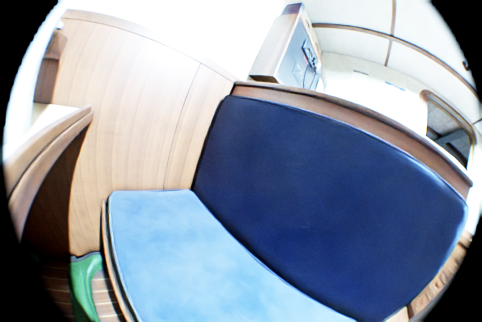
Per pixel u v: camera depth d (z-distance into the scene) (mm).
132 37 199
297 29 449
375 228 183
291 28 427
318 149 293
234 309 171
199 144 557
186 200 494
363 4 247
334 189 260
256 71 537
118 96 260
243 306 184
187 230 357
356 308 127
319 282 232
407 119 536
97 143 254
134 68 258
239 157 444
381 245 160
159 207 389
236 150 454
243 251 359
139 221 294
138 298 106
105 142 275
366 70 751
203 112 506
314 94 329
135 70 263
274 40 484
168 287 167
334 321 122
